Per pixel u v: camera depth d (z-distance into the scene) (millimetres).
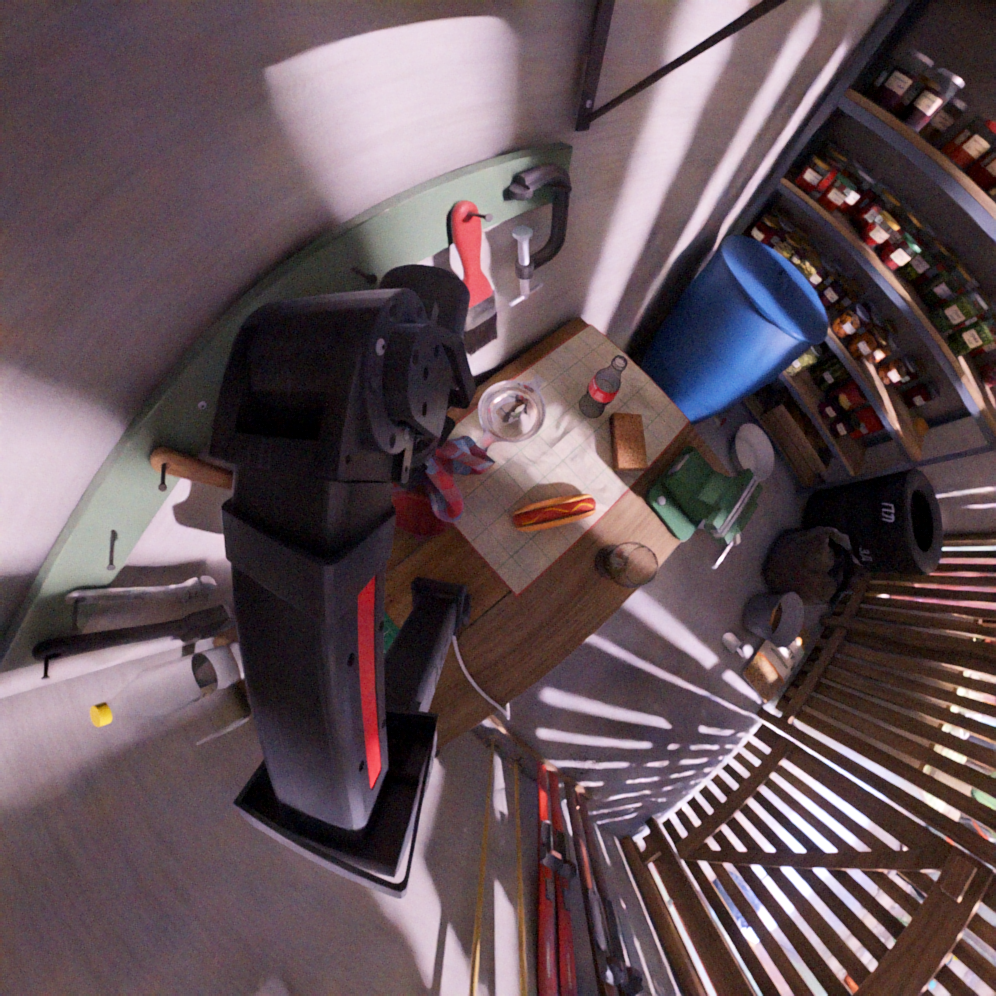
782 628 1150
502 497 558
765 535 1392
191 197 85
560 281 491
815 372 1063
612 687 1250
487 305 333
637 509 557
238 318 151
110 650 234
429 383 109
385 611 517
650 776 1123
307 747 78
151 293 104
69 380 88
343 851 74
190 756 270
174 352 145
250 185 104
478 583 531
